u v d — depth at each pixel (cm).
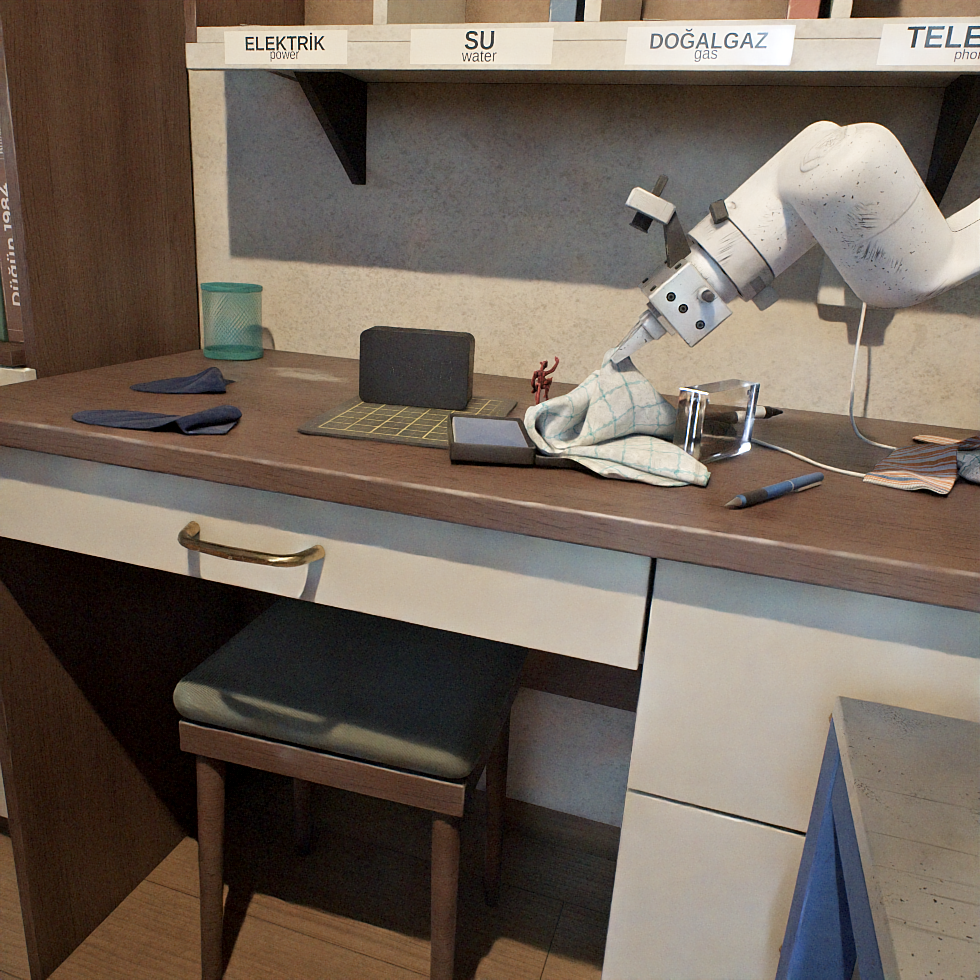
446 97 107.3
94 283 105.4
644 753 65.9
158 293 117.0
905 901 36.8
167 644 118.4
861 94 92.8
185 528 72.3
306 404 88.1
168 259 117.9
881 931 36.0
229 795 140.1
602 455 68.5
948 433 93.4
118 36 103.2
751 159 98.0
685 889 68.1
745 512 61.5
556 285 109.4
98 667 105.5
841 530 58.8
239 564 73.6
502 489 63.4
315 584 71.6
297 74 96.2
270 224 120.1
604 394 70.8
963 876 38.5
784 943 59.1
